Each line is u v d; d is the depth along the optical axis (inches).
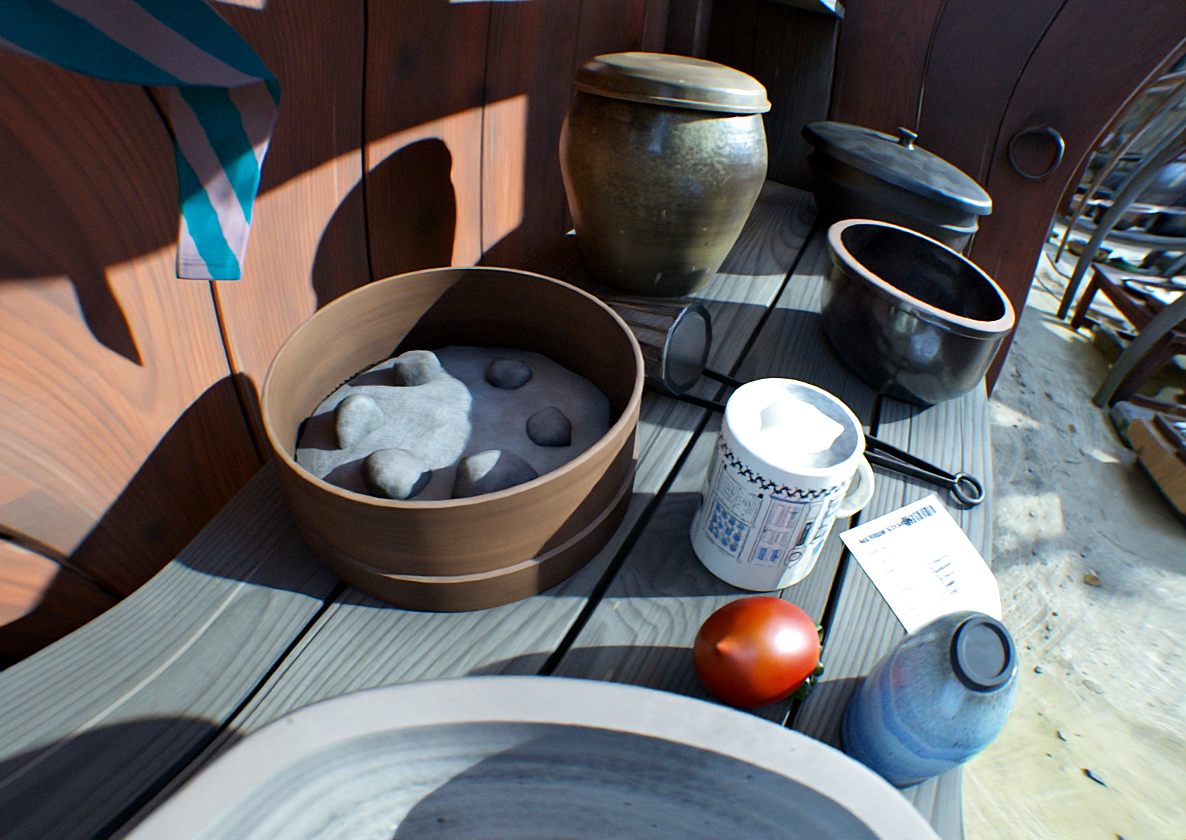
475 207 27.53
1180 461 56.44
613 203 19.70
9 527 11.76
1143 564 52.04
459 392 15.69
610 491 13.11
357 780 5.94
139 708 8.82
